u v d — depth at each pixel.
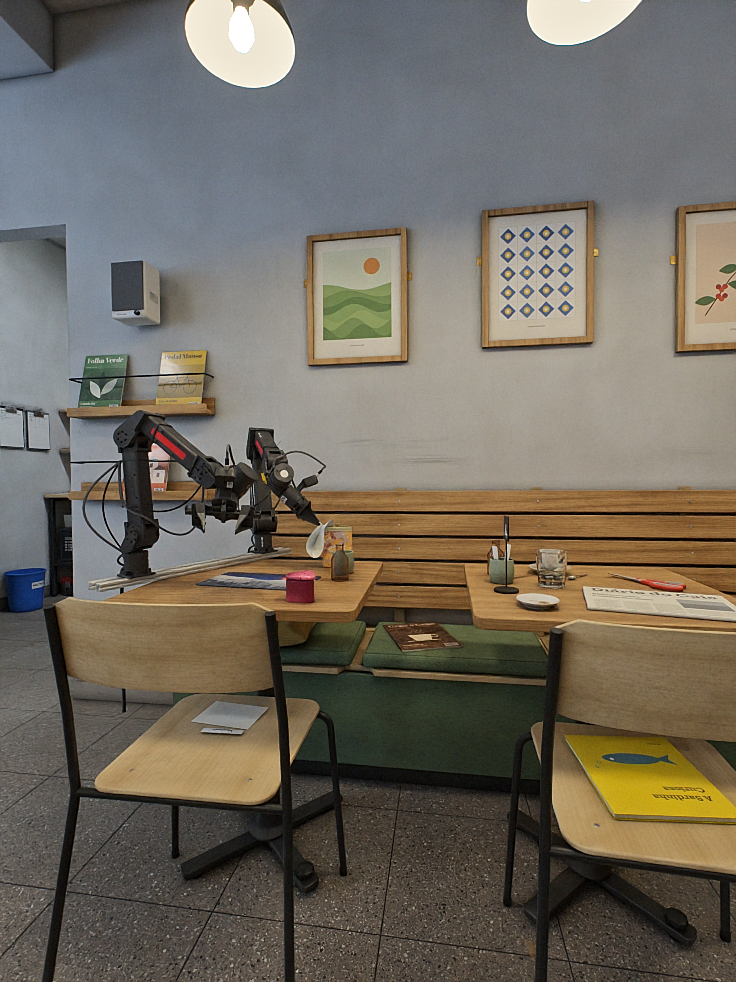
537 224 1.853
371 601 1.900
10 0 1.941
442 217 1.918
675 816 0.774
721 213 1.755
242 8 1.135
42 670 2.534
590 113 1.825
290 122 2.003
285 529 1.989
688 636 0.625
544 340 1.847
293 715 1.132
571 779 0.886
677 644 0.631
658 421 1.814
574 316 1.840
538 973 0.716
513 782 1.089
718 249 1.759
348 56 1.960
